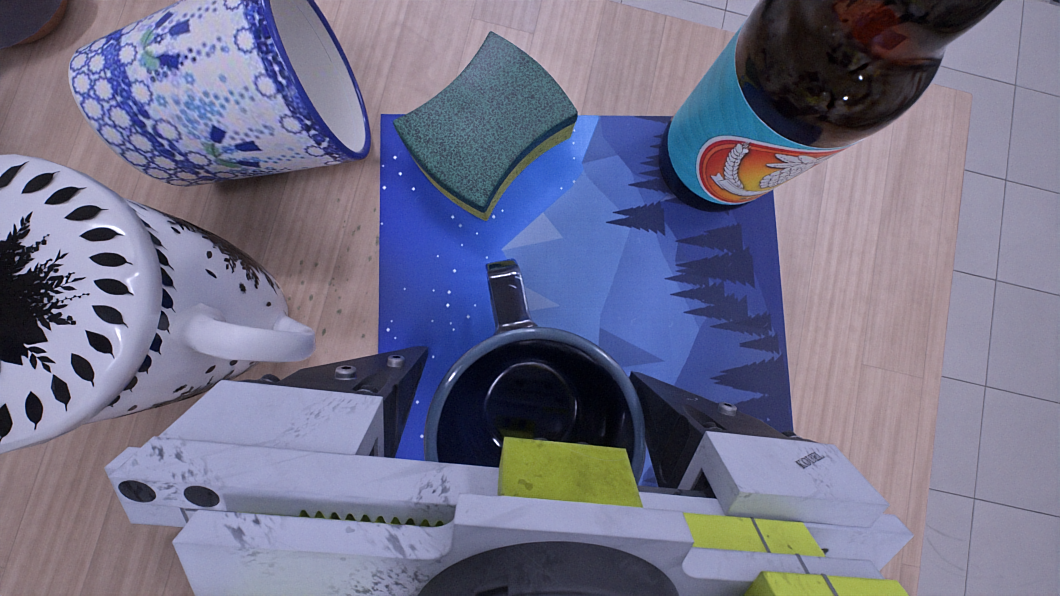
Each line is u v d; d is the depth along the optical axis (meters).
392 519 0.084
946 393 1.144
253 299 0.174
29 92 0.230
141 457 0.078
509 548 0.068
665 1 1.209
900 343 0.246
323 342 0.226
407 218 0.233
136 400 0.134
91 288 0.114
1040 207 1.217
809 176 0.253
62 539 0.209
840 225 0.251
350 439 0.091
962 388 1.148
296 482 0.078
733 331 0.238
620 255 0.238
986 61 1.254
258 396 0.098
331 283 0.229
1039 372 1.166
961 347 1.160
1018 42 1.267
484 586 0.064
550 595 0.061
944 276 0.252
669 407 0.138
